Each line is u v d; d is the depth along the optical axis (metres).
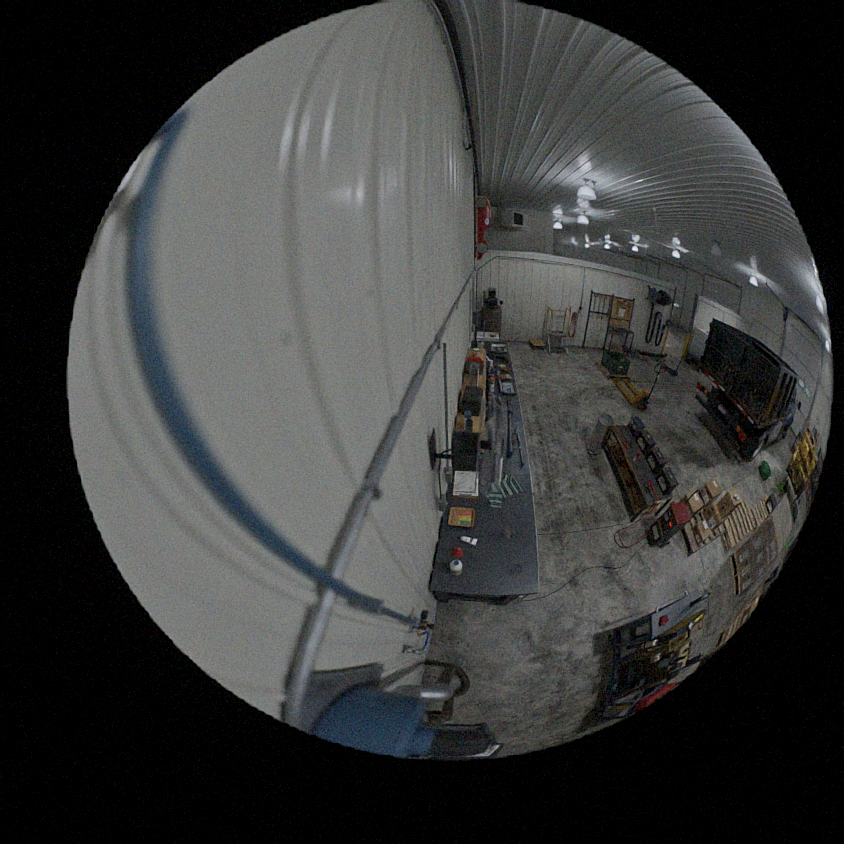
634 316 6.637
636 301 6.373
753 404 1.710
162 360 0.056
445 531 1.646
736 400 2.268
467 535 1.611
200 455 0.081
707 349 3.269
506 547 1.494
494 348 4.653
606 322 6.961
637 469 2.530
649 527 1.987
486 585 1.229
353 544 0.317
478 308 7.450
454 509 1.823
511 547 1.490
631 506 2.357
